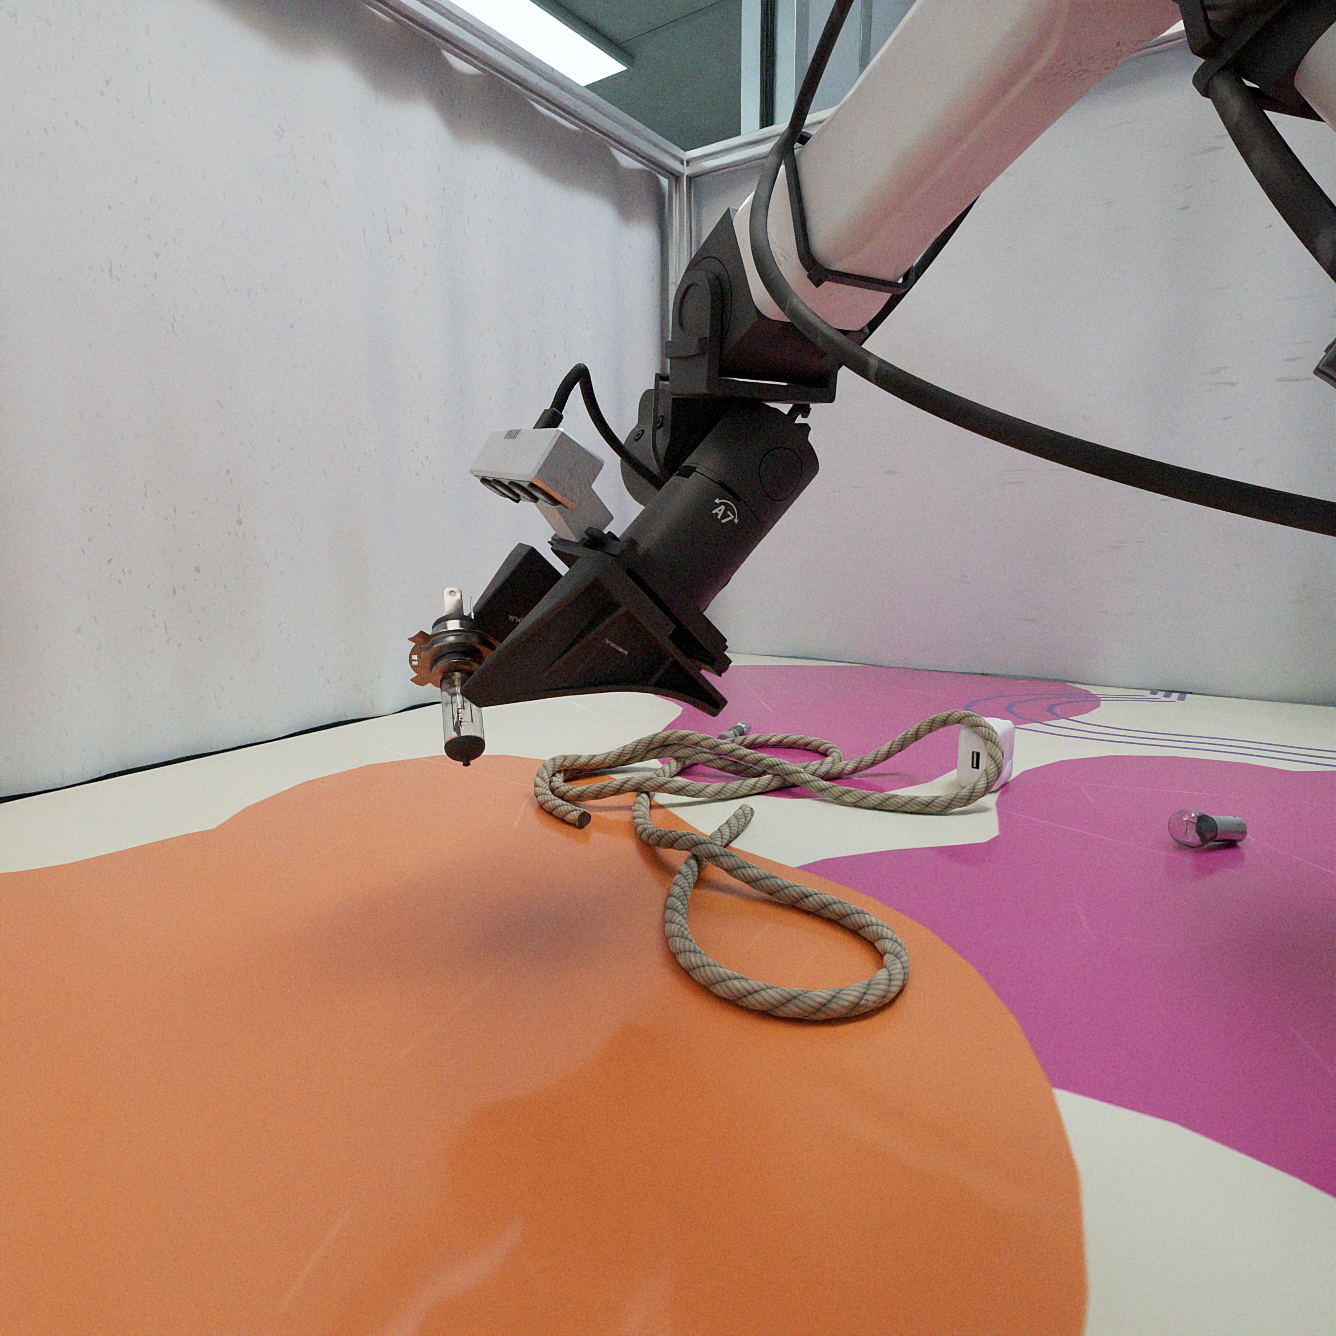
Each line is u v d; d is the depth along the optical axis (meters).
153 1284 0.224
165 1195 0.253
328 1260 0.230
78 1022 0.341
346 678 0.853
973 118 0.291
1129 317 0.940
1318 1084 0.298
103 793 0.630
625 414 1.195
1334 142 0.824
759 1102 0.289
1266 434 0.884
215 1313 0.215
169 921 0.426
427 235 0.876
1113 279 0.946
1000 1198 0.248
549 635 0.376
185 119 0.682
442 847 0.518
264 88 0.734
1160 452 0.943
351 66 0.793
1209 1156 0.264
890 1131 0.275
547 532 1.074
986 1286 0.220
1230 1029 0.329
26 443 0.611
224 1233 0.239
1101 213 0.945
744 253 0.377
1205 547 0.935
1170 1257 0.229
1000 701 0.919
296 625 0.802
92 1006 0.352
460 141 0.914
